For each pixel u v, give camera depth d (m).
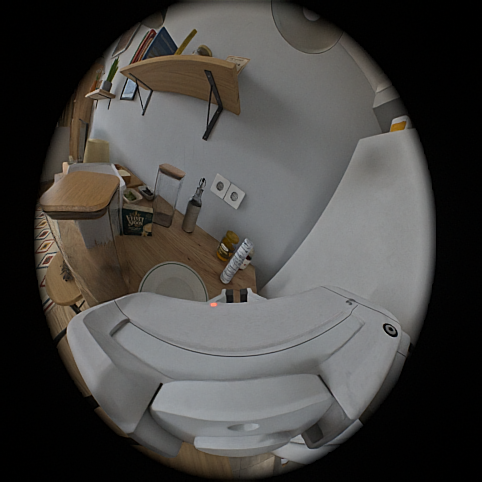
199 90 0.207
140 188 0.359
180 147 0.367
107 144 0.233
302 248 0.404
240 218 0.478
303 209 0.416
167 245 0.306
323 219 0.335
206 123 0.319
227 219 0.488
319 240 0.322
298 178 0.368
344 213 0.233
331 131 0.235
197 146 0.365
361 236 0.151
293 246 0.498
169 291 0.207
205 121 0.315
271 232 0.485
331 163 0.299
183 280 0.256
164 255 0.272
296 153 0.327
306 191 0.382
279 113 0.267
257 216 0.464
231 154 0.371
